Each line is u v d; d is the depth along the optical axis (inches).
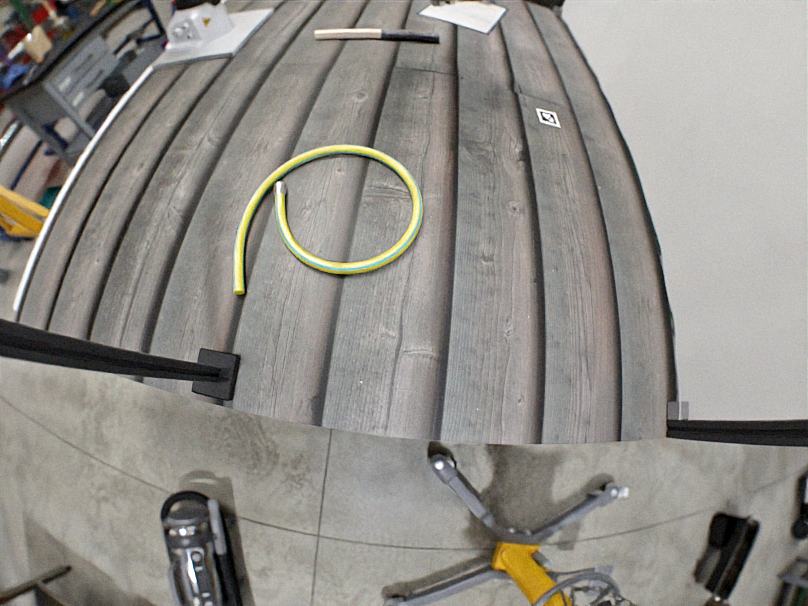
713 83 10.54
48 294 13.39
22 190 50.42
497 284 15.46
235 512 36.02
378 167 17.22
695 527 36.98
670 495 39.33
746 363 9.77
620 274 16.30
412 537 37.00
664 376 14.54
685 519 37.67
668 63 13.80
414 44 22.21
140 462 36.32
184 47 20.53
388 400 13.46
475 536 37.36
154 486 35.67
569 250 16.45
